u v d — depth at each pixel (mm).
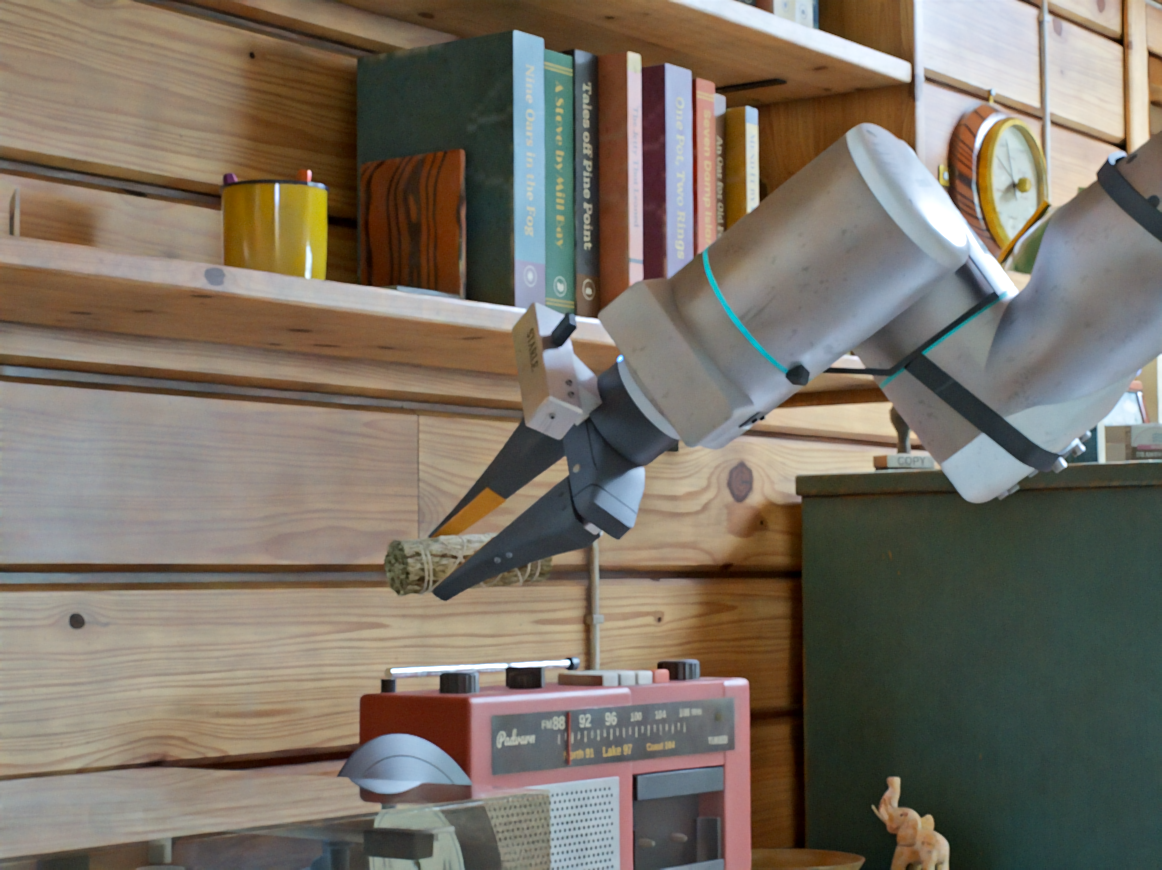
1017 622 2212
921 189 1302
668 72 1904
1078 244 1332
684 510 2223
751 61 2076
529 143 1762
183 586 1702
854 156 1289
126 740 1647
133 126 1677
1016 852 2202
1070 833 2171
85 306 1493
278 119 1797
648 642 2166
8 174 1585
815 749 2335
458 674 1688
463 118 1776
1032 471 1435
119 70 1668
